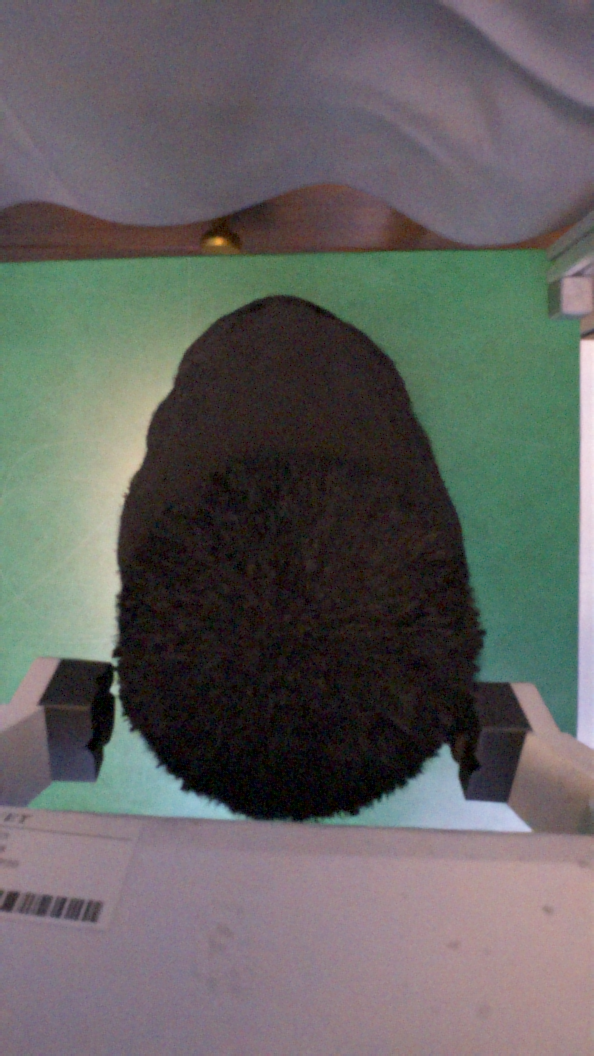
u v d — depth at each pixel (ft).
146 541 0.414
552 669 1.269
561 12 0.624
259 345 0.610
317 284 1.198
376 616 0.338
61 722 0.394
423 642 0.345
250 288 1.196
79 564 1.235
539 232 1.169
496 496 1.237
